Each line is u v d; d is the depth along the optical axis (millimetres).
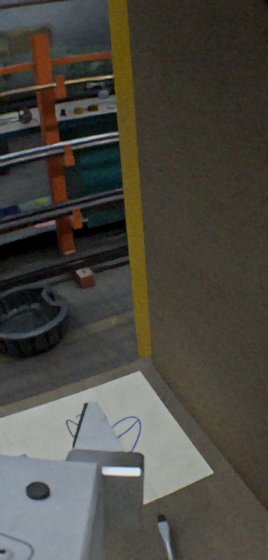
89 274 2484
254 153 294
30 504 89
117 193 2572
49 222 2896
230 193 339
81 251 2690
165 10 331
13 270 2748
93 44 6630
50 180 2507
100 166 2790
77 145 2172
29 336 1913
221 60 290
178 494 456
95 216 2949
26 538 77
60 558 72
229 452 476
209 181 362
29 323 2250
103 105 2794
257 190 305
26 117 2432
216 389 465
